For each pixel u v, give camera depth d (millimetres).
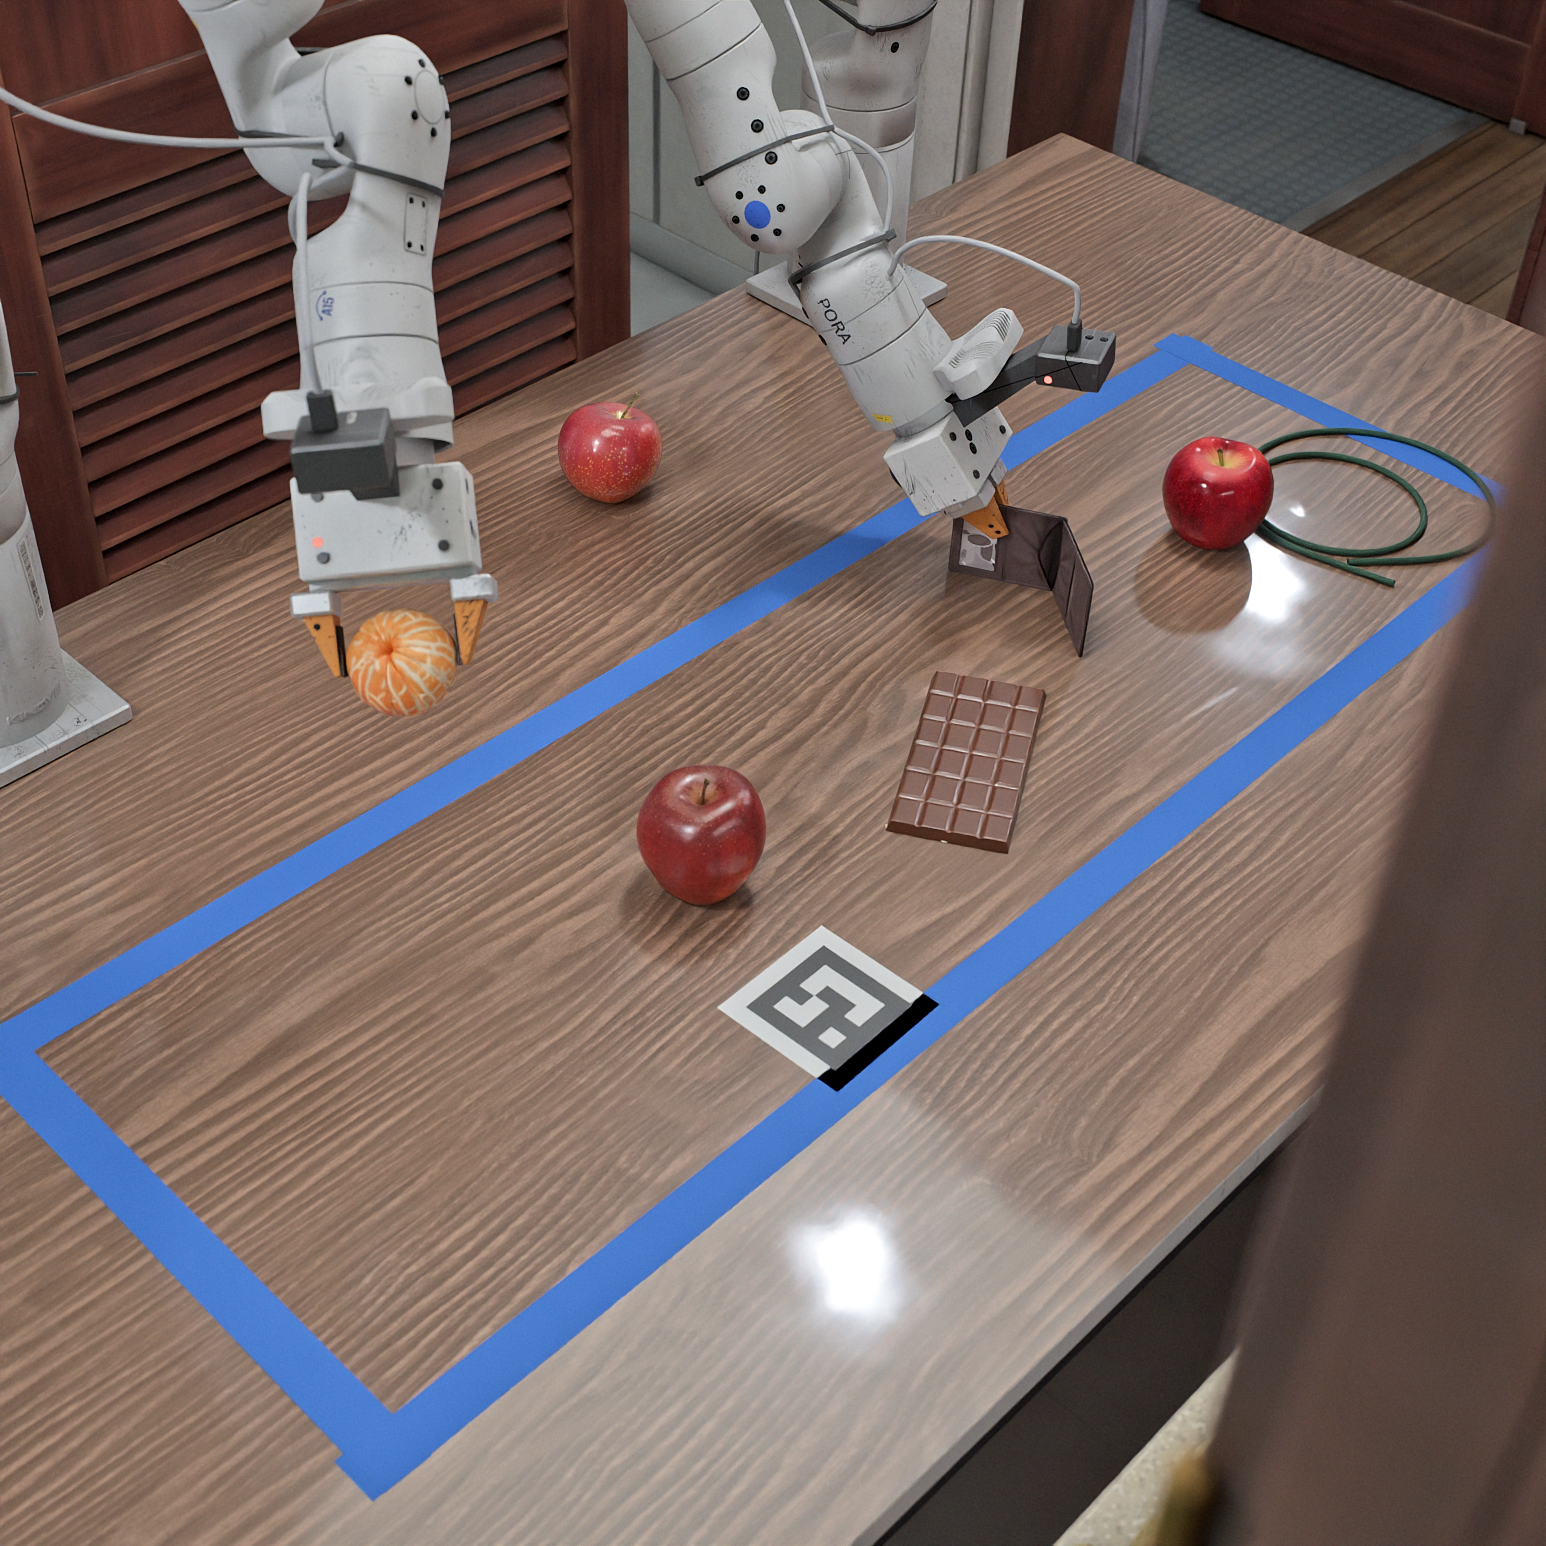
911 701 1430
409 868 1295
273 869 1290
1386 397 1738
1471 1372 180
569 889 1287
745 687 1434
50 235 1918
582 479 1554
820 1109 1168
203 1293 1067
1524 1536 185
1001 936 1271
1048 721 1419
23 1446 1002
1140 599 1523
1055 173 2014
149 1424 1012
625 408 1575
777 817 1341
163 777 1347
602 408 1563
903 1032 1212
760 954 1253
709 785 1256
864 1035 1209
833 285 1397
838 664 1456
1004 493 1500
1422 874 201
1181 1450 959
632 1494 995
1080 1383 1748
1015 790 1356
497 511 1574
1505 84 4052
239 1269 1078
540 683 1429
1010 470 1639
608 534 1558
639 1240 1100
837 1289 1082
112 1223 1096
